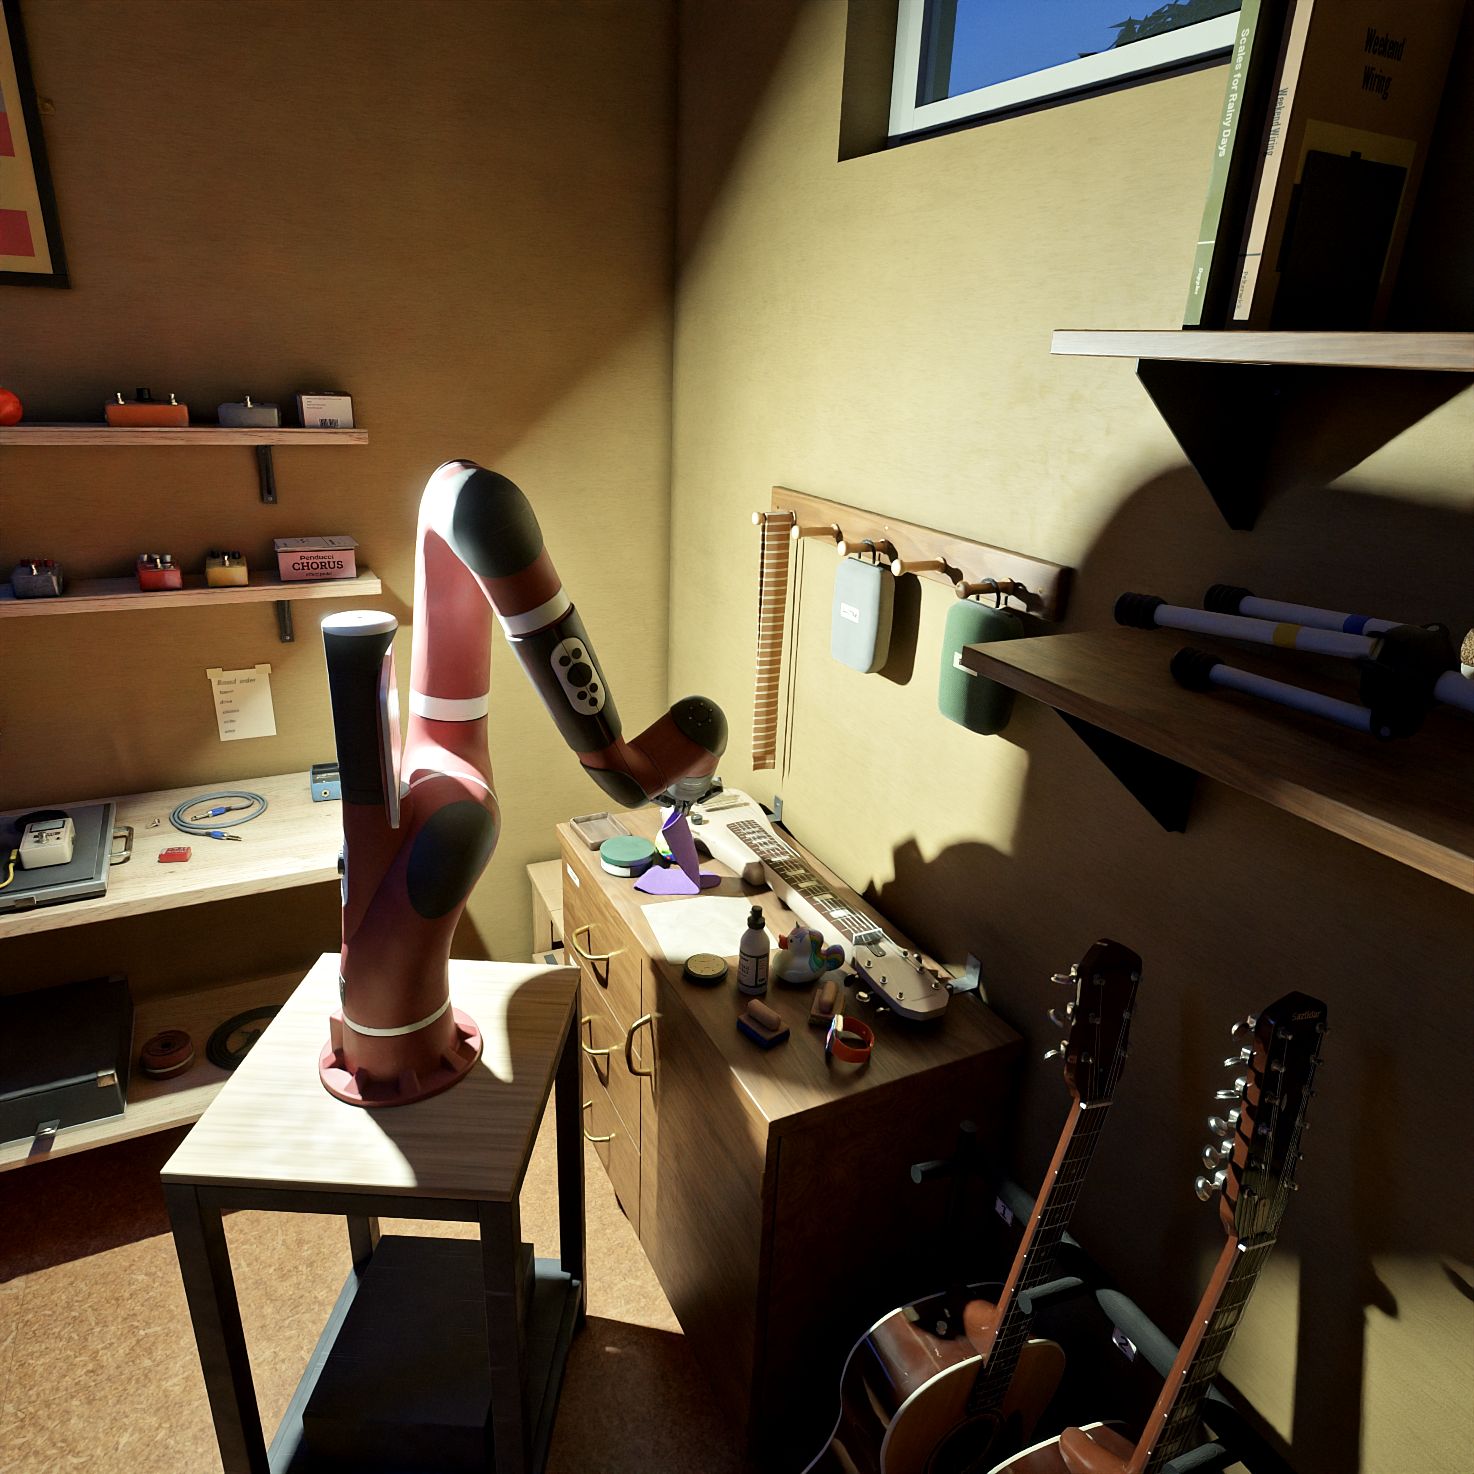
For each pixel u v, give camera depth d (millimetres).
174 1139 2213
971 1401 1207
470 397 2074
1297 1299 1094
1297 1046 916
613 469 2260
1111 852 1253
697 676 2338
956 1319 1241
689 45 1978
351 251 1892
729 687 2190
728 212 1923
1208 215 802
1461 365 638
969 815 1498
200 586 1861
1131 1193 1297
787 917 1699
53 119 1643
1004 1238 1553
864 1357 1220
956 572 1425
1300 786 711
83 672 1931
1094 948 1087
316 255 1869
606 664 2416
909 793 1630
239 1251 1952
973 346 1360
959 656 1356
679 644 2410
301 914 2289
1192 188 1036
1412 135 812
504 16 1873
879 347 1549
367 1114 1264
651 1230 1779
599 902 1809
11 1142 1779
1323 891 1006
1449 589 866
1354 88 768
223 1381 1287
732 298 1953
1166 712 850
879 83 1573
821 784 1883
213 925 2208
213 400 1875
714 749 1413
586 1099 2076
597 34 1952
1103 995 1090
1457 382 840
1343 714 798
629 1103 1801
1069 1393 1460
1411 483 882
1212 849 1118
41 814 1857
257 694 2083
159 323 1798
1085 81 1245
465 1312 1572
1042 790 1350
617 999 1786
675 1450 1635
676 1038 1532
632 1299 1890
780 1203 1324
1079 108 1152
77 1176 2106
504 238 2001
